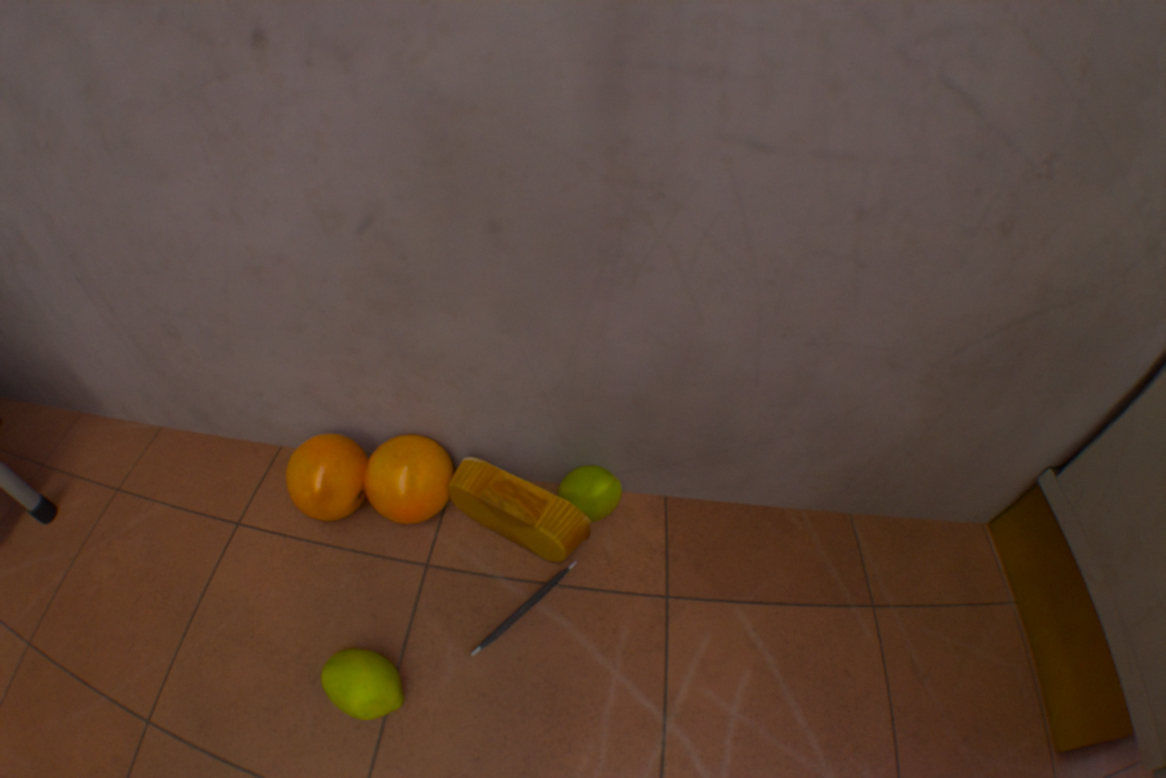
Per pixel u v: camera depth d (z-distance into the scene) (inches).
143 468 16.62
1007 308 7.58
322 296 11.24
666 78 6.30
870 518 14.86
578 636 12.63
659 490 15.69
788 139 6.61
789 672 11.46
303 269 10.61
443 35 6.19
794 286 8.91
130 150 7.96
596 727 10.85
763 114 6.39
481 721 10.99
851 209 7.25
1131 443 7.41
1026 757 7.97
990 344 8.45
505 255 9.69
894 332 9.08
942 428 10.98
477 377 12.80
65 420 18.75
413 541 14.75
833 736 9.99
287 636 12.36
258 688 11.19
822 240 7.93
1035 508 11.63
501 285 10.32
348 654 10.79
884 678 10.88
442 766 10.14
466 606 13.27
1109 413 8.50
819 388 10.94
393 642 12.45
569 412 13.33
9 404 19.92
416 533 14.95
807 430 12.21
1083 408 8.77
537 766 10.18
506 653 12.31
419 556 14.38
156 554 13.91
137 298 12.01
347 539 14.74
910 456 12.17
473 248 9.65
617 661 12.09
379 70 6.75
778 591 13.25
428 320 11.45
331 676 10.23
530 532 13.07
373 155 8.14
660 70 6.22
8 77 5.77
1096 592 8.00
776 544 14.40
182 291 11.60
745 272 8.94
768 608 12.89
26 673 10.00
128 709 10.07
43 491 15.51
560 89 6.78
